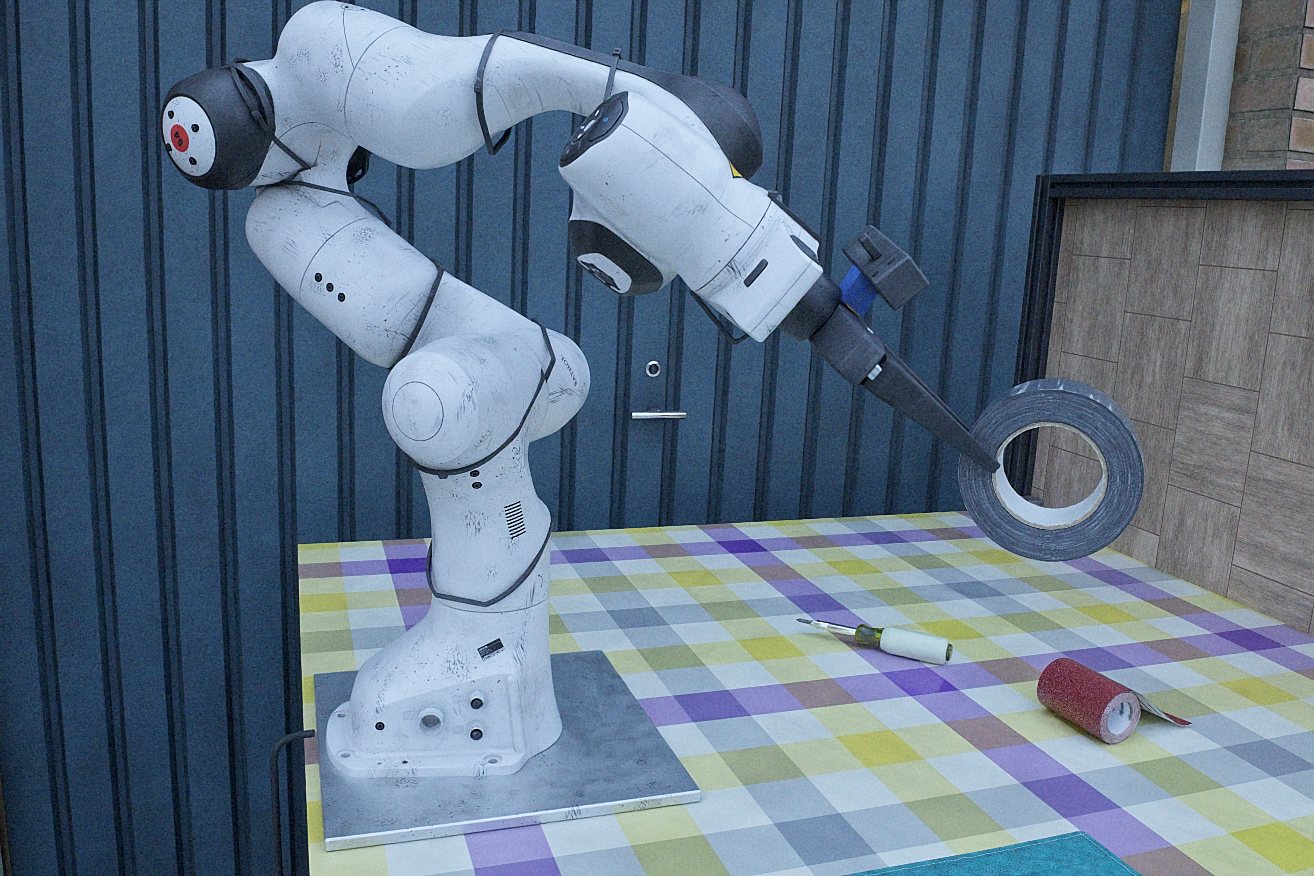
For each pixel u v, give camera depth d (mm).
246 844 1812
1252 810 958
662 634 1317
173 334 1601
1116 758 1050
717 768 999
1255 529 1499
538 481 1836
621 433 1879
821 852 870
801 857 862
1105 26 2014
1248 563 1512
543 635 993
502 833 874
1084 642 1355
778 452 1972
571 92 860
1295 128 1922
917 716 1126
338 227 954
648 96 823
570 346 1018
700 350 1882
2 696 1625
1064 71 2003
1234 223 1523
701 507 1945
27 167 1492
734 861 852
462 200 1710
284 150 916
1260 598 1492
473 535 932
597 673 1167
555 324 1789
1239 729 1123
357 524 1751
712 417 1915
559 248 1765
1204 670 1279
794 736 1069
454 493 911
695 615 1387
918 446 2068
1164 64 2073
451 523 934
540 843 863
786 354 1937
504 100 866
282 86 892
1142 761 1045
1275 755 1066
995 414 783
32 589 1609
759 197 726
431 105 839
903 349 2027
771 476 1978
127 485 1623
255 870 1815
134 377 1596
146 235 1566
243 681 1742
